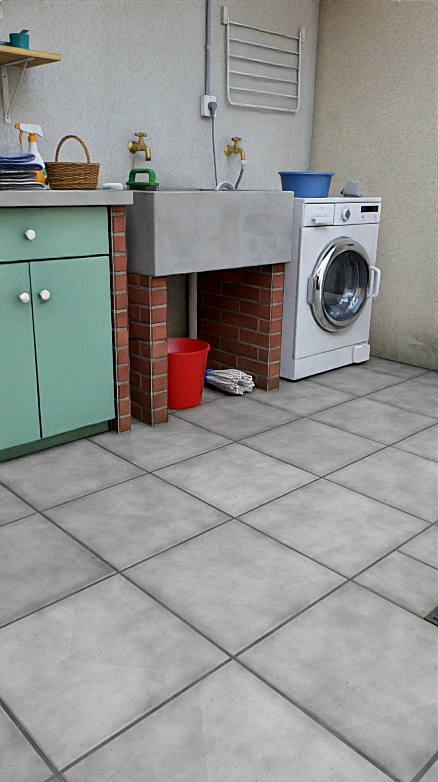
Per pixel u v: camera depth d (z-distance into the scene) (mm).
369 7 3188
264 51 3206
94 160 2706
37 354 2118
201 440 2381
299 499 1951
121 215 2203
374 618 1424
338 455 2270
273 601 1476
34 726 1129
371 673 1264
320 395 2905
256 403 2786
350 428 2521
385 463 2211
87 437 2392
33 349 2104
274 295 2807
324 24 3391
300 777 1042
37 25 2411
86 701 1185
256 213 2568
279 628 1392
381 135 3279
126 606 1451
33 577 1550
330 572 1589
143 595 1490
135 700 1190
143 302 2380
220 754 1081
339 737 1121
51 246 2062
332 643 1345
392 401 2842
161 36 2786
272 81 3290
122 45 2669
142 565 1606
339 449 2321
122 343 2329
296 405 2770
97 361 2289
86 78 2595
